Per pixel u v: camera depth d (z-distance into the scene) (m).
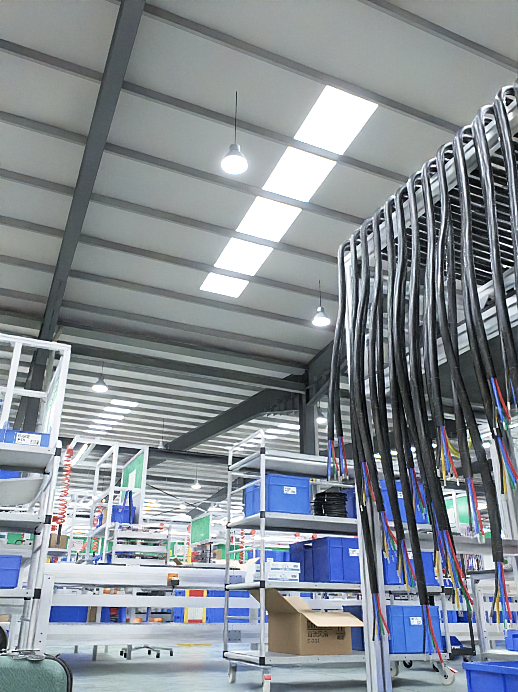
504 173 1.423
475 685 1.197
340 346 1.568
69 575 4.488
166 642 4.590
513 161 1.092
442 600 3.947
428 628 1.087
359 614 4.051
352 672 4.479
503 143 1.124
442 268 1.166
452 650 4.652
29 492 3.932
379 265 1.455
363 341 1.449
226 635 3.843
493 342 1.322
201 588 5.455
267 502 3.752
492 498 0.997
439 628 3.872
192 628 4.706
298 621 3.586
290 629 3.653
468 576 6.054
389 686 1.299
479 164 1.209
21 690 1.085
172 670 4.501
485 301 1.881
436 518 1.079
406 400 1.203
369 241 1.659
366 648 1.343
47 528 2.831
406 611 3.817
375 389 1.307
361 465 1.354
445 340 1.098
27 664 1.105
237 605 4.922
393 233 1.480
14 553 3.310
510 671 1.118
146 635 4.550
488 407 1.033
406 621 3.791
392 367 1.281
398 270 1.340
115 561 4.946
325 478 4.567
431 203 1.311
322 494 4.048
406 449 1.252
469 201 1.189
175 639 4.632
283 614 3.764
